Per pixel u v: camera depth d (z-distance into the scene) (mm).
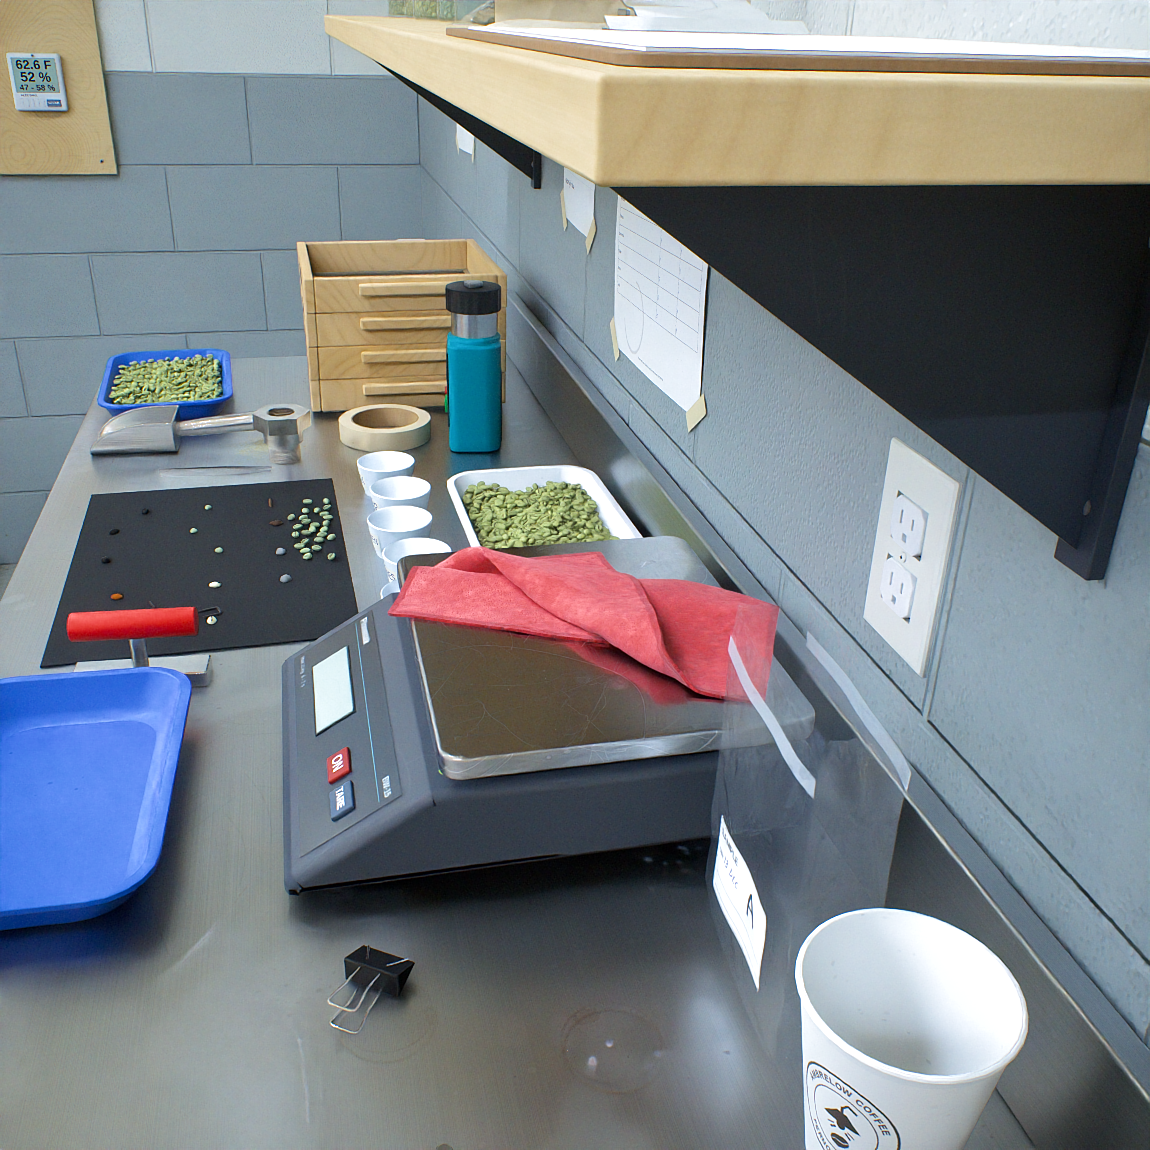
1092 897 511
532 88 289
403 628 812
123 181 2720
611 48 280
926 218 405
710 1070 567
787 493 805
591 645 745
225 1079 555
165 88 2655
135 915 653
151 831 671
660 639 707
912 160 251
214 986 607
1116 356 449
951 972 510
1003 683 565
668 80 232
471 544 1043
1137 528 464
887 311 418
